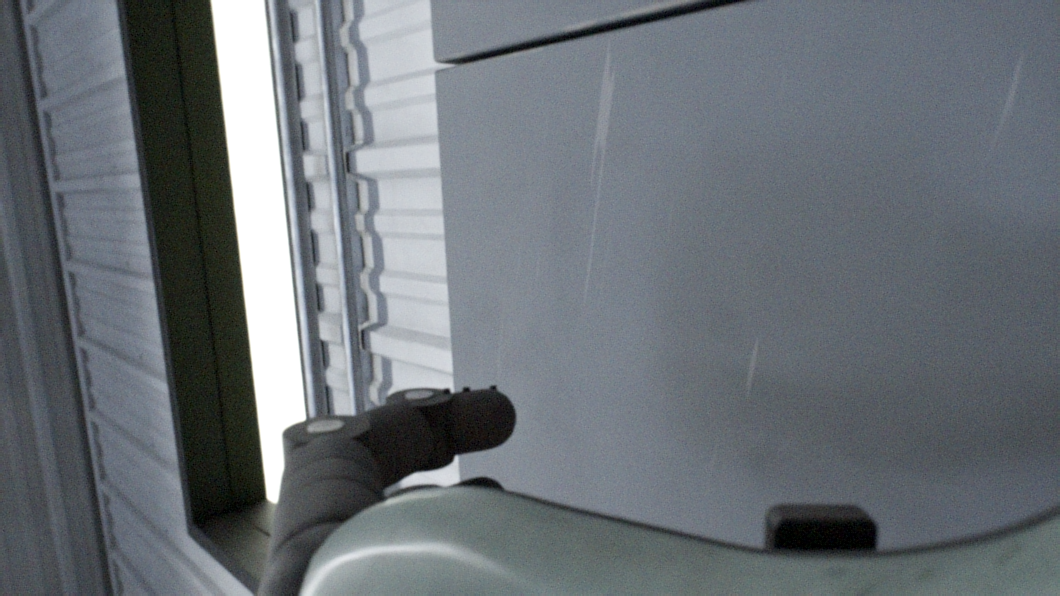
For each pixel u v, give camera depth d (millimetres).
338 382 1186
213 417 1843
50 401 2502
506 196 360
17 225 2373
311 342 1103
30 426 2467
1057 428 207
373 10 968
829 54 237
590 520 99
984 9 205
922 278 227
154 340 1903
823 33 238
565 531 96
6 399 2406
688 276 290
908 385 235
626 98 299
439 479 1014
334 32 1033
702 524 304
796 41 244
